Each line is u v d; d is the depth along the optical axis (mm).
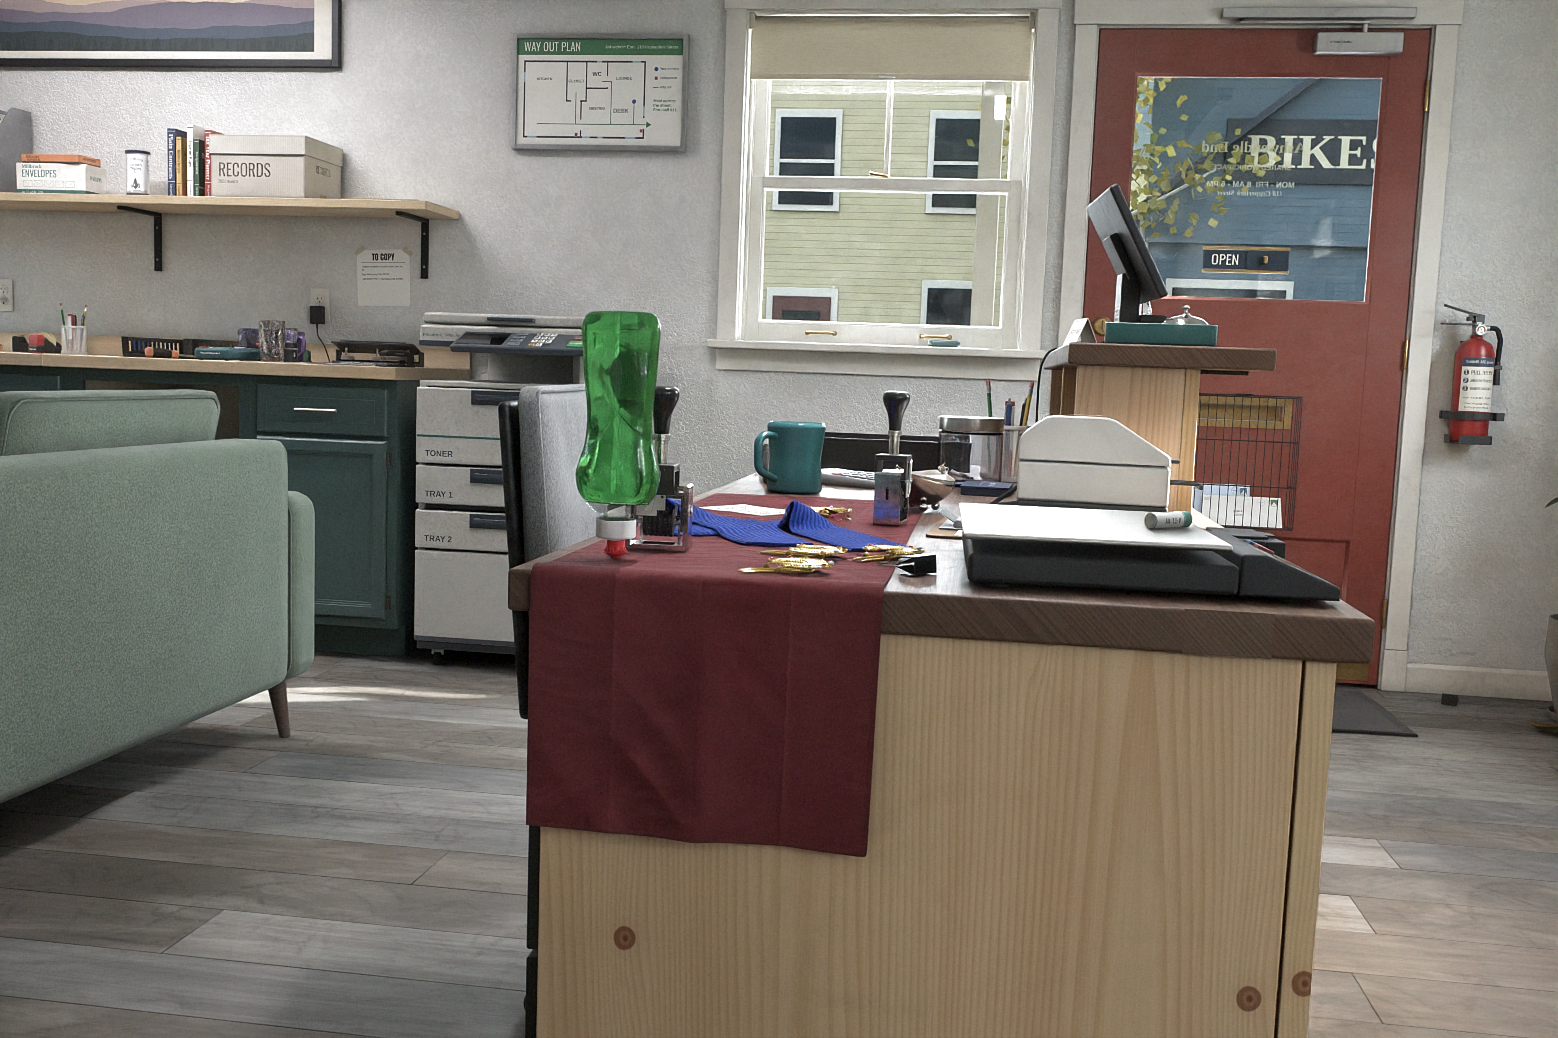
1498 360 4191
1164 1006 1139
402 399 4230
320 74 4731
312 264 4800
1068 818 1136
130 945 2170
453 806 2908
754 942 1186
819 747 1146
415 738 3419
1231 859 1120
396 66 4689
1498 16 4172
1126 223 2212
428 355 4748
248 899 2371
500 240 4693
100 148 4874
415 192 4721
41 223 4935
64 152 4896
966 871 1153
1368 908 2519
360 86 4714
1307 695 1100
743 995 1192
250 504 3055
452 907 2369
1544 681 4324
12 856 2529
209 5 4745
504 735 3477
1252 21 4234
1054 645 1124
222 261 4847
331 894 2406
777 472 2012
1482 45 4186
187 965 2106
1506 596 4326
